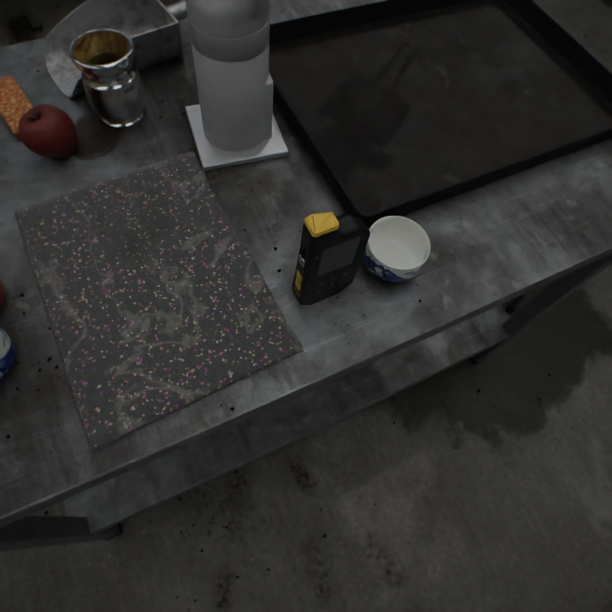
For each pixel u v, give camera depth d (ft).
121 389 1.586
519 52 2.674
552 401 4.655
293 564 3.799
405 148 2.227
